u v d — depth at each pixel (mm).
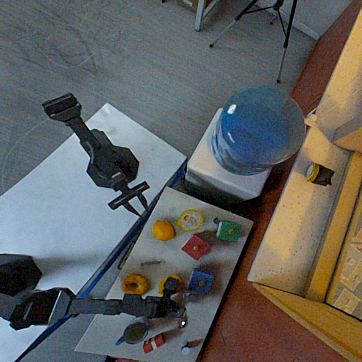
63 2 1870
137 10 2104
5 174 1512
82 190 1157
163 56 2118
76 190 1146
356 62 1549
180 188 1950
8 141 1553
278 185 1399
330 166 1311
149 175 1303
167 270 1124
